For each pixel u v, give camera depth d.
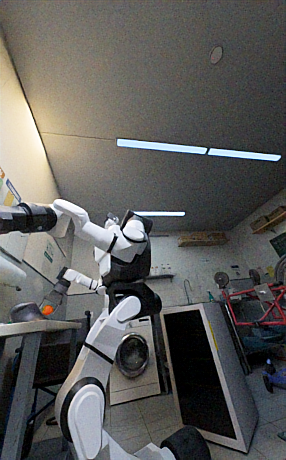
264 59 1.361
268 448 0.980
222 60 1.335
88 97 1.442
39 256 1.610
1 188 1.013
